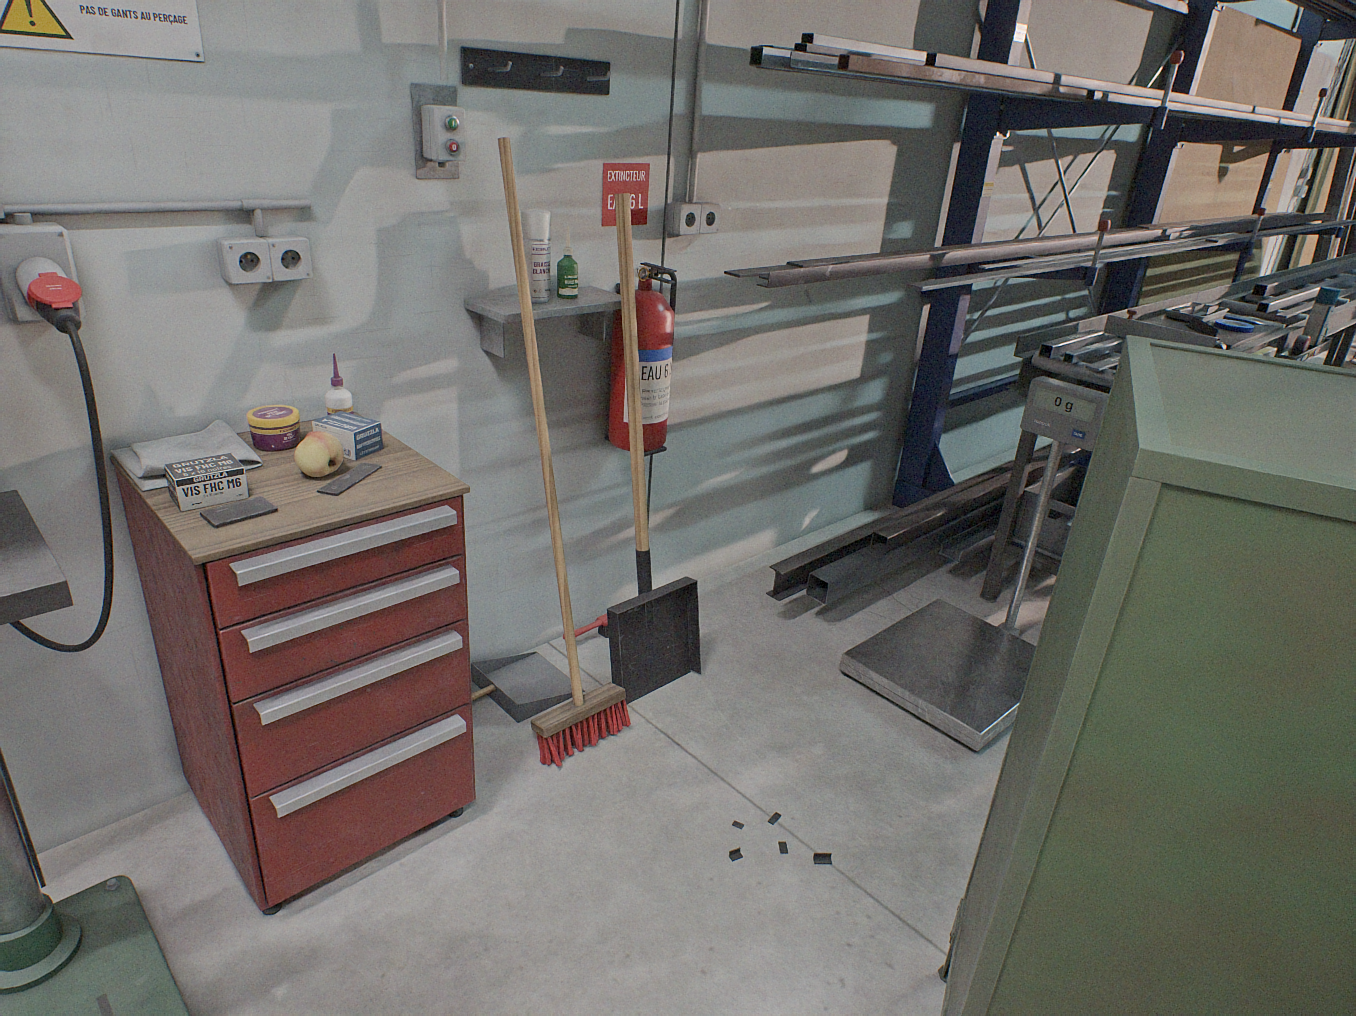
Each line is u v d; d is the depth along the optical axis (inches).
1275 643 30.10
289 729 59.88
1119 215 169.07
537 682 94.63
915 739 90.71
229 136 61.38
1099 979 38.09
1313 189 246.79
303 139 64.72
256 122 62.22
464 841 74.32
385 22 65.74
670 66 84.89
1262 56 180.08
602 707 85.53
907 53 95.20
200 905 66.87
